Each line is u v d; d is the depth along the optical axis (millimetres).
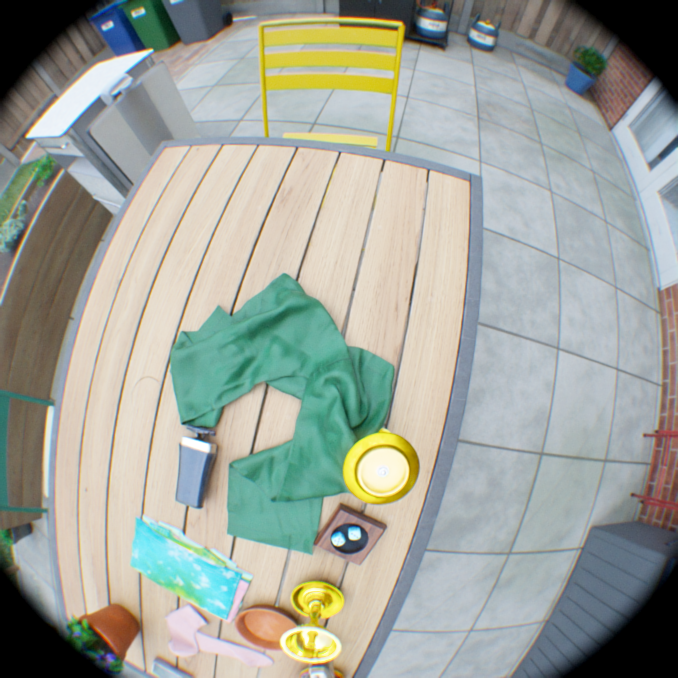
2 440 457
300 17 1999
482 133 1468
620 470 1005
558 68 1755
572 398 1113
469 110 1523
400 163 530
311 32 538
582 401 1106
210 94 1626
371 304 466
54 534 365
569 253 1276
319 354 443
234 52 1806
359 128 1463
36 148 1780
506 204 1337
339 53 591
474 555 976
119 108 524
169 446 421
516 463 1064
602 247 1287
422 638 872
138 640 312
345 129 1463
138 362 453
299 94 1565
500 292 1230
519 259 1266
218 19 1836
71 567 348
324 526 389
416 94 1555
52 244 1006
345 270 479
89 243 1275
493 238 1291
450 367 441
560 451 1061
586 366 1143
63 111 492
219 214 512
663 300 1164
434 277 473
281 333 445
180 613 339
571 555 922
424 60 1692
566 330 1183
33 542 927
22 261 840
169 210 520
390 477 297
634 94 1099
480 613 890
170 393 441
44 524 972
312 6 1934
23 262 847
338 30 530
